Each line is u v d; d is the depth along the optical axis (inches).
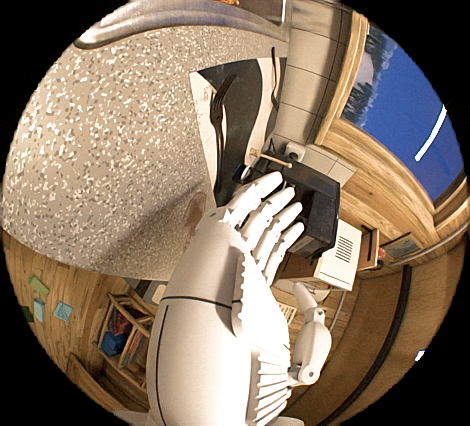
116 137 2.54
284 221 4.92
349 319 42.81
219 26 2.24
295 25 4.96
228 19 1.99
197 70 3.43
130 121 2.67
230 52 3.89
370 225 25.00
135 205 4.23
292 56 9.38
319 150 19.53
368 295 40.34
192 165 6.46
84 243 2.55
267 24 3.48
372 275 42.47
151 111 3.09
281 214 5.03
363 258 25.31
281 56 8.43
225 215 2.69
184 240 8.98
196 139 5.78
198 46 2.59
